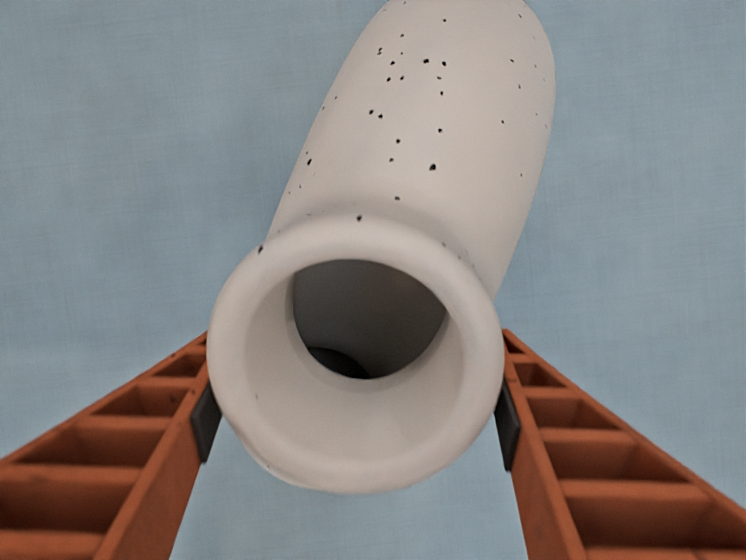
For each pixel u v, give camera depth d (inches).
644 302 13.87
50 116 13.38
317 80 13.40
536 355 3.84
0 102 13.35
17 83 13.32
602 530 2.81
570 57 13.44
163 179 13.52
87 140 13.43
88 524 2.86
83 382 13.83
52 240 13.58
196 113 13.42
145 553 2.60
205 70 13.35
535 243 13.74
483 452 14.08
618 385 14.01
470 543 14.24
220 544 14.16
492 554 14.27
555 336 13.90
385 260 3.06
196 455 3.30
